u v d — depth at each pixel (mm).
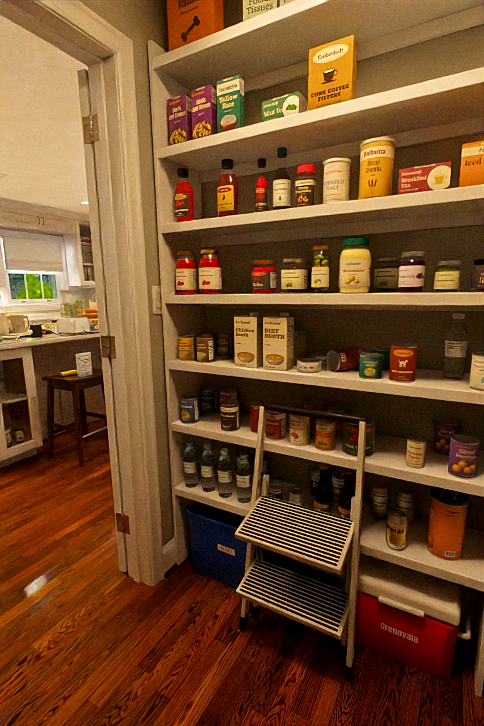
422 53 1208
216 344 1784
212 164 1555
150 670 1282
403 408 1421
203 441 1855
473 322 1264
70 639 1400
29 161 3544
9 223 5011
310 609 1238
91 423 3710
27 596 1602
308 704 1171
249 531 1274
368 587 1302
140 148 1399
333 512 1483
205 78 1471
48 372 3317
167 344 1568
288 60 1363
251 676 1258
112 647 1367
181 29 1346
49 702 1186
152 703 1179
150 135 1437
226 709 1160
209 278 1443
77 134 2953
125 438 1548
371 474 1524
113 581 1679
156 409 1589
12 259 5326
